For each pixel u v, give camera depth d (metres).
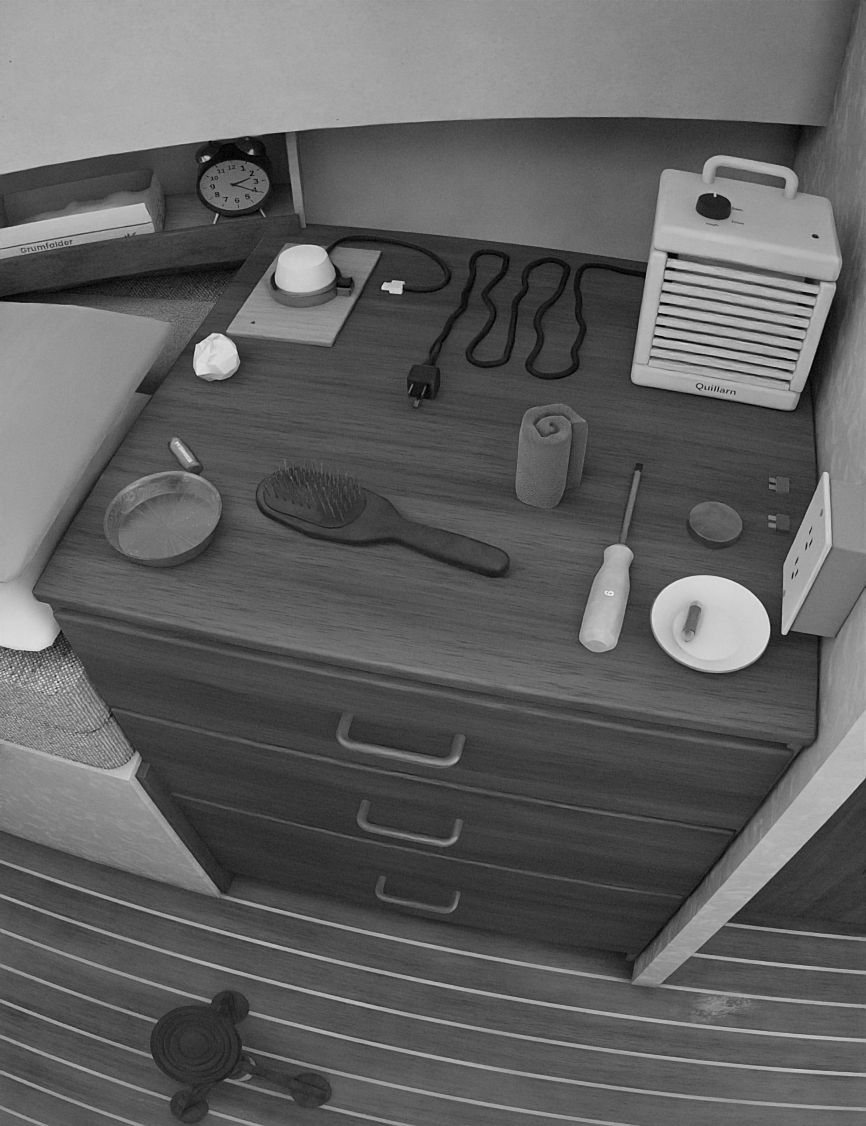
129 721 0.997
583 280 1.071
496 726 0.801
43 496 0.802
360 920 1.438
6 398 0.830
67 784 1.151
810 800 0.722
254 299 1.043
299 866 1.293
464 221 1.360
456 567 0.807
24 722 1.013
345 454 0.893
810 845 1.138
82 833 1.349
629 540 0.823
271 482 0.828
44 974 1.359
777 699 0.719
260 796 1.085
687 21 0.877
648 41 0.900
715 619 0.760
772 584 0.790
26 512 0.787
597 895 1.118
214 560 0.815
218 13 0.826
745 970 1.360
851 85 0.871
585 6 0.859
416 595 0.789
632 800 0.866
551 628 0.767
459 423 0.918
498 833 1.007
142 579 0.803
